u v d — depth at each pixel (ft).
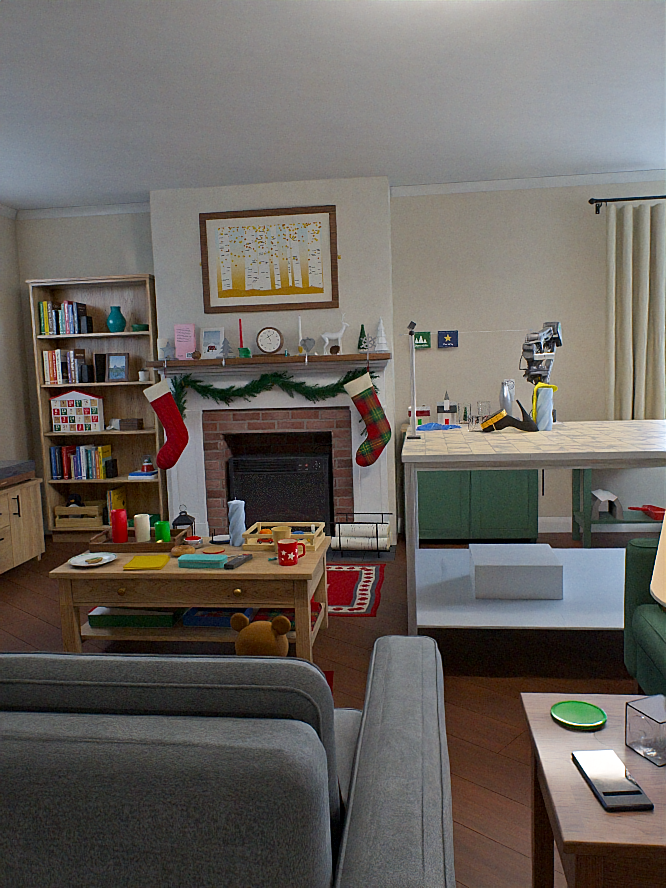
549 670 9.322
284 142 12.600
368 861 2.980
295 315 15.629
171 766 2.759
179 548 10.316
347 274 15.395
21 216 17.237
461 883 5.593
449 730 7.900
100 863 2.762
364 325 15.475
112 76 9.522
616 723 4.249
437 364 16.514
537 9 8.071
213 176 14.693
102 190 15.533
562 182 15.680
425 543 15.976
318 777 2.801
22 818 2.784
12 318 17.136
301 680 3.196
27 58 8.891
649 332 15.663
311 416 15.806
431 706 4.339
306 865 2.716
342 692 8.897
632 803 3.445
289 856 2.683
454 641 10.383
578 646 10.058
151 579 9.554
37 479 15.390
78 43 8.531
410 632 8.958
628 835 3.259
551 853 4.590
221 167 14.049
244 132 11.988
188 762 2.768
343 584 13.164
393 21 8.242
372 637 10.636
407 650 5.109
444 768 3.705
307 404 15.671
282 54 9.021
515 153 13.760
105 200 16.456
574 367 16.157
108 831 2.743
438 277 16.290
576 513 15.528
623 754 3.918
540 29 8.568
